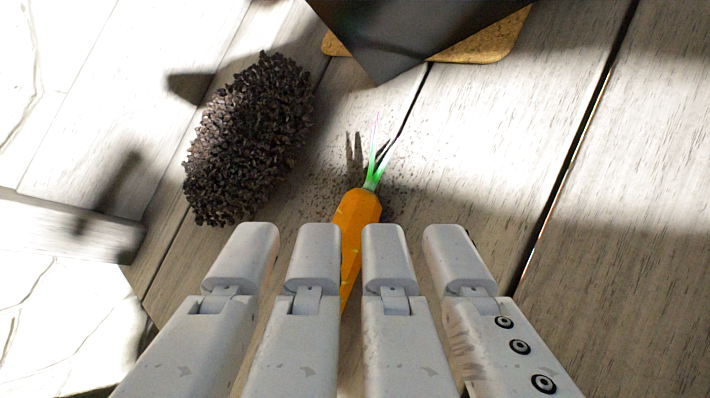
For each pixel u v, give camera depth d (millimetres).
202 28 413
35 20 335
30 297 400
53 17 343
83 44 366
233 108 339
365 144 259
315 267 83
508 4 213
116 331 486
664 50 169
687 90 158
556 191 194
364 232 101
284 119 303
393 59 244
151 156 414
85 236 363
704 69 157
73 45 361
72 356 453
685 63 162
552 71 196
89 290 444
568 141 180
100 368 486
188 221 365
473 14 216
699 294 135
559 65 195
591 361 147
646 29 176
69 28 354
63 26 350
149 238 402
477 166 204
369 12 208
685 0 170
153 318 344
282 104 313
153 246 390
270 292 265
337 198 257
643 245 150
